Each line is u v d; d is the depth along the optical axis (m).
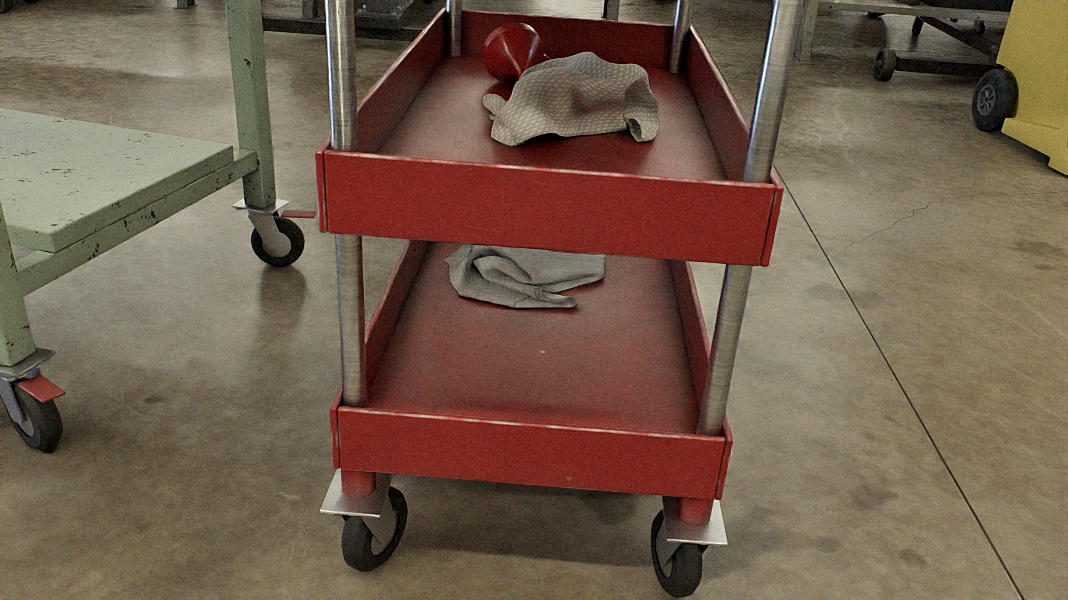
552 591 1.022
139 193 1.315
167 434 1.236
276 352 1.445
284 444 1.232
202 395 1.324
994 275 1.903
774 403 1.403
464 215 0.790
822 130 2.838
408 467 0.925
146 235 1.813
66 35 3.353
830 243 2.004
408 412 0.897
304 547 1.060
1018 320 1.718
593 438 0.896
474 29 1.448
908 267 1.912
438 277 1.332
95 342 1.437
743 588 1.045
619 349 1.175
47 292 1.575
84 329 1.471
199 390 1.335
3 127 1.527
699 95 1.257
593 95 1.054
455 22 1.420
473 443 0.906
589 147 1.058
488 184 0.776
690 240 0.791
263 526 1.087
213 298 1.593
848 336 1.617
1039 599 1.059
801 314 1.683
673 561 0.986
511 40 1.251
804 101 3.162
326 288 1.655
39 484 1.129
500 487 1.180
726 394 0.880
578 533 1.111
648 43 1.445
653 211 0.780
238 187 2.081
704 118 1.194
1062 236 2.135
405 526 1.102
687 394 1.088
